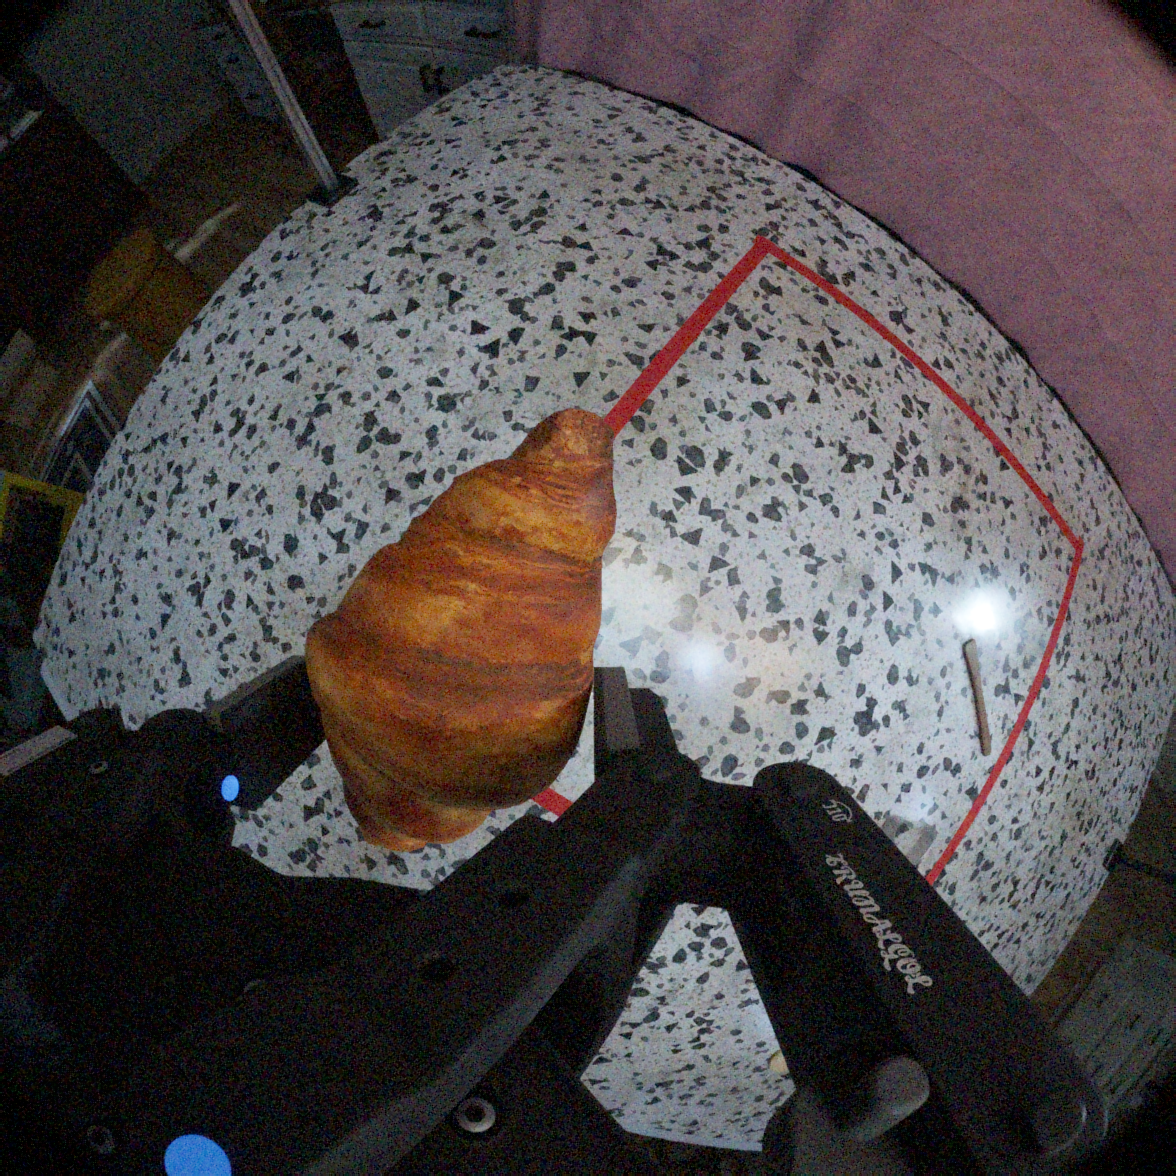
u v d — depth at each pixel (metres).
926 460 0.447
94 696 0.389
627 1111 0.358
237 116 1.329
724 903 0.051
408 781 0.076
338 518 0.421
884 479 0.442
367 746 0.076
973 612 0.433
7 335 0.926
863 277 0.469
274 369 0.435
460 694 0.073
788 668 0.421
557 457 0.077
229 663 0.404
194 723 0.059
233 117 1.329
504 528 0.077
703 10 0.315
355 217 0.457
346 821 0.394
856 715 0.418
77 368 1.168
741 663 0.420
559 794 0.404
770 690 0.419
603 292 0.452
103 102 0.689
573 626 0.080
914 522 0.439
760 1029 0.378
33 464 1.122
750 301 0.457
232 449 0.425
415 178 0.466
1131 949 0.929
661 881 0.054
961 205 0.365
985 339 0.472
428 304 0.445
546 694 0.079
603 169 0.473
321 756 0.399
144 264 0.810
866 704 0.420
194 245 1.230
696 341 0.449
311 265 0.449
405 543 0.084
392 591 0.077
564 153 0.475
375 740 0.073
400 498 0.425
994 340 0.473
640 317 0.450
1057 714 0.425
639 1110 0.359
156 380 0.430
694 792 0.054
